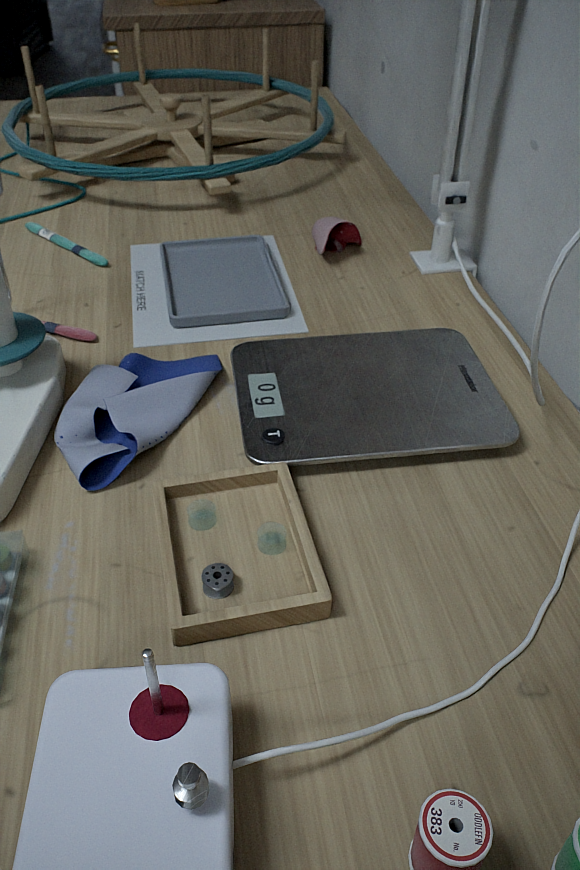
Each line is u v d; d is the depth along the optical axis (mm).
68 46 4932
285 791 383
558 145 658
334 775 390
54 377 611
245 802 379
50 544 512
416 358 659
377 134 1181
